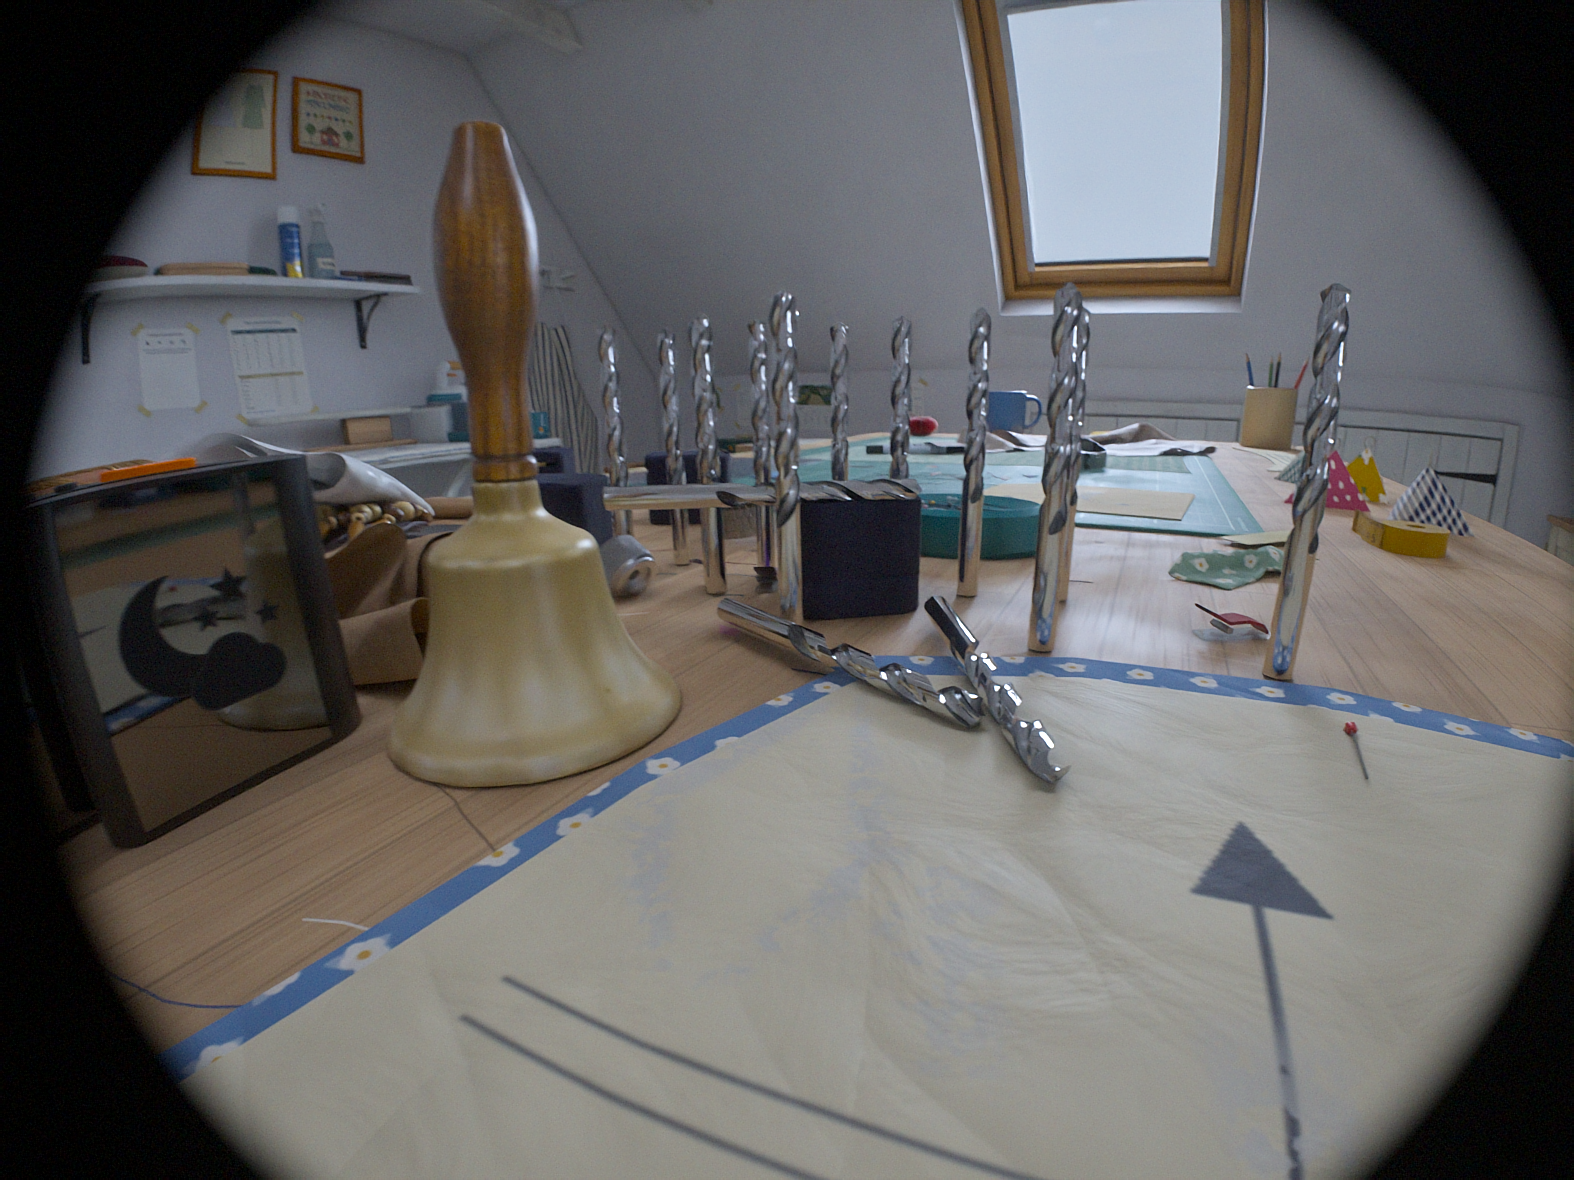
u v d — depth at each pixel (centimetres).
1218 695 19.8
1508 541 43.2
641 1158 7.6
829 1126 7.9
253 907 11.9
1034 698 19.9
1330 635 25.6
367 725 19.5
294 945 11.1
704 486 26.6
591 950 10.8
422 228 211.7
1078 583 33.2
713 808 14.7
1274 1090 8.0
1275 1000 9.4
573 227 264.7
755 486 27.3
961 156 196.2
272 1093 7.8
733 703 20.8
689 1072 8.8
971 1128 7.9
